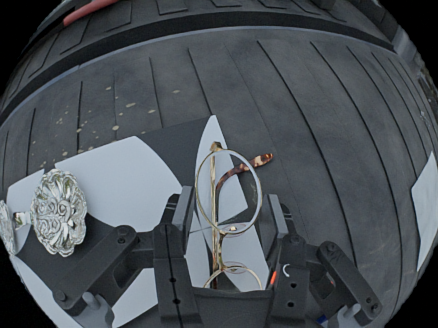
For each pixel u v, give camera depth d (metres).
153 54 0.205
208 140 0.168
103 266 0.068
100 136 0.169
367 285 0.064
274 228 0.104
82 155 0.156
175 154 0.162
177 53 0.206
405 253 0.148
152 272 0.133
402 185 0.176
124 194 0.149
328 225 0.160
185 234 0.103
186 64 0.201
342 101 0.205
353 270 0.075
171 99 0.186
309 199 0.166
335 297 0.072
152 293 0.127
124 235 0.084
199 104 0.186
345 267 0.077
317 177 0.173
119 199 0.148
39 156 0.157
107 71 0.194
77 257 0.128
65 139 0.162
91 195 0.146
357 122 0.198
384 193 0.174
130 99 0.179
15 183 0.136
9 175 0.143
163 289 0.060
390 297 0.132
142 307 0.122
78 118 0.171
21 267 0.104
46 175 0.133
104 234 0.138
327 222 0.161
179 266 0.071
